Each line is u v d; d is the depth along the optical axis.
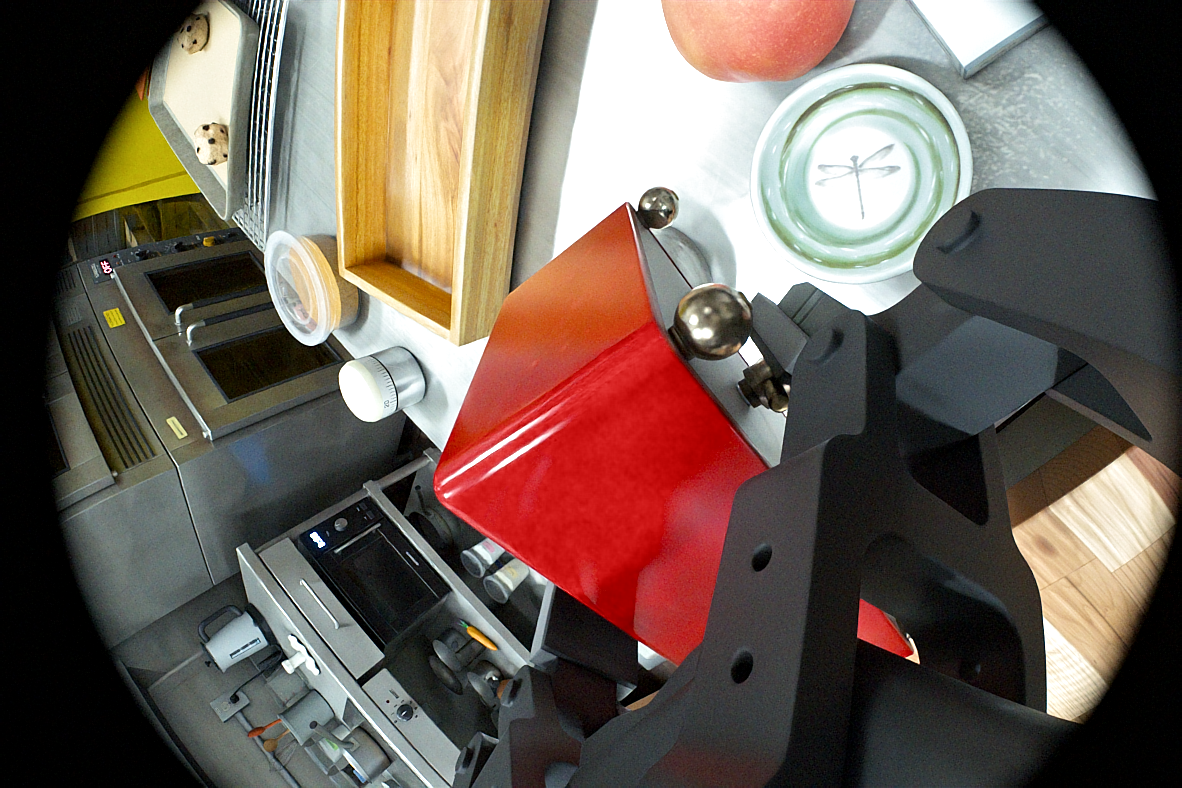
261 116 0.486
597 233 0.113
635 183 0.292
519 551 0.078
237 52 0.395
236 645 1.550
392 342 0.493
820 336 0.060
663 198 0.113
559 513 0.073
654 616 0.089
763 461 0.069
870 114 0.208
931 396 0.054
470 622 1.735
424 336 0.460
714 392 0.069
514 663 1.674
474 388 0.090
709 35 0.183
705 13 0.176
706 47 0.189
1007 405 0.052
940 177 0.201
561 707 0.088
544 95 0.302
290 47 0.419
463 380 0.452
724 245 0.277
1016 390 0.051
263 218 0.557
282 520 1.759
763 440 0.083
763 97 0.237
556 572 0.081
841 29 0.181
